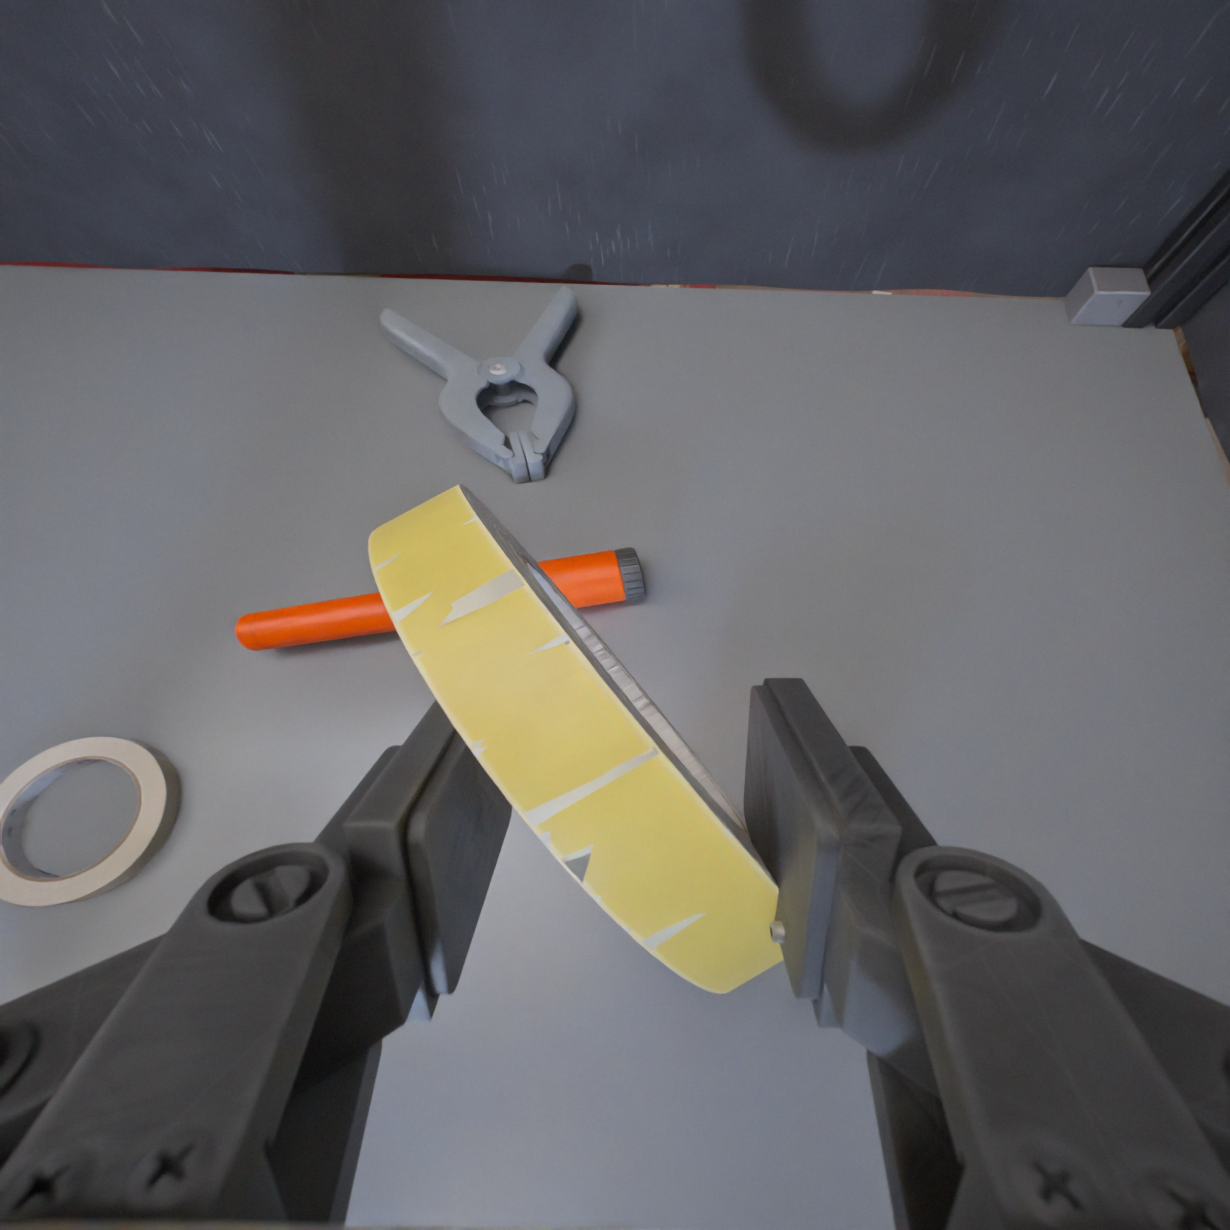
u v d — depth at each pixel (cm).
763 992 31.4
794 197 47.9
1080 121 40.9
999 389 49.0
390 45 41.6
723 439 48.1
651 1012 31.2
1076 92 39.6
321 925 5.0
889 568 42.1
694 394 50.4
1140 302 49.0
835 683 38.6
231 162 50.5
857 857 6.0
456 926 7.2
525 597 7.9
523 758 7.2
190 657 41.8
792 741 7.7
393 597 8.5
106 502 48.5
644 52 39.9
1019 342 51.2
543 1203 28.1
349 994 5.6
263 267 60.8
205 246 59.3
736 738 37.4
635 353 53.0
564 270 57.0
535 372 48.5
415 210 53.1
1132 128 40.7
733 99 42.1
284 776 37.8
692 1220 27.6
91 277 61.9
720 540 43.9
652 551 43.8
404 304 57.5
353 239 56.4
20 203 56.9
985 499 44.3
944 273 53.1
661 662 39.9
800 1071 29.8
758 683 38.9
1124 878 32.8
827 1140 28.6
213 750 38.8
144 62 44.1
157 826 35.6
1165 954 31.2
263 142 48.6
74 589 44.9
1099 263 50.0
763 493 45.6
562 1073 30.3
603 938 32.9
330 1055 5.7
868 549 42.9
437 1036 31.3
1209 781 34.8
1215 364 46.8
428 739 7.6
